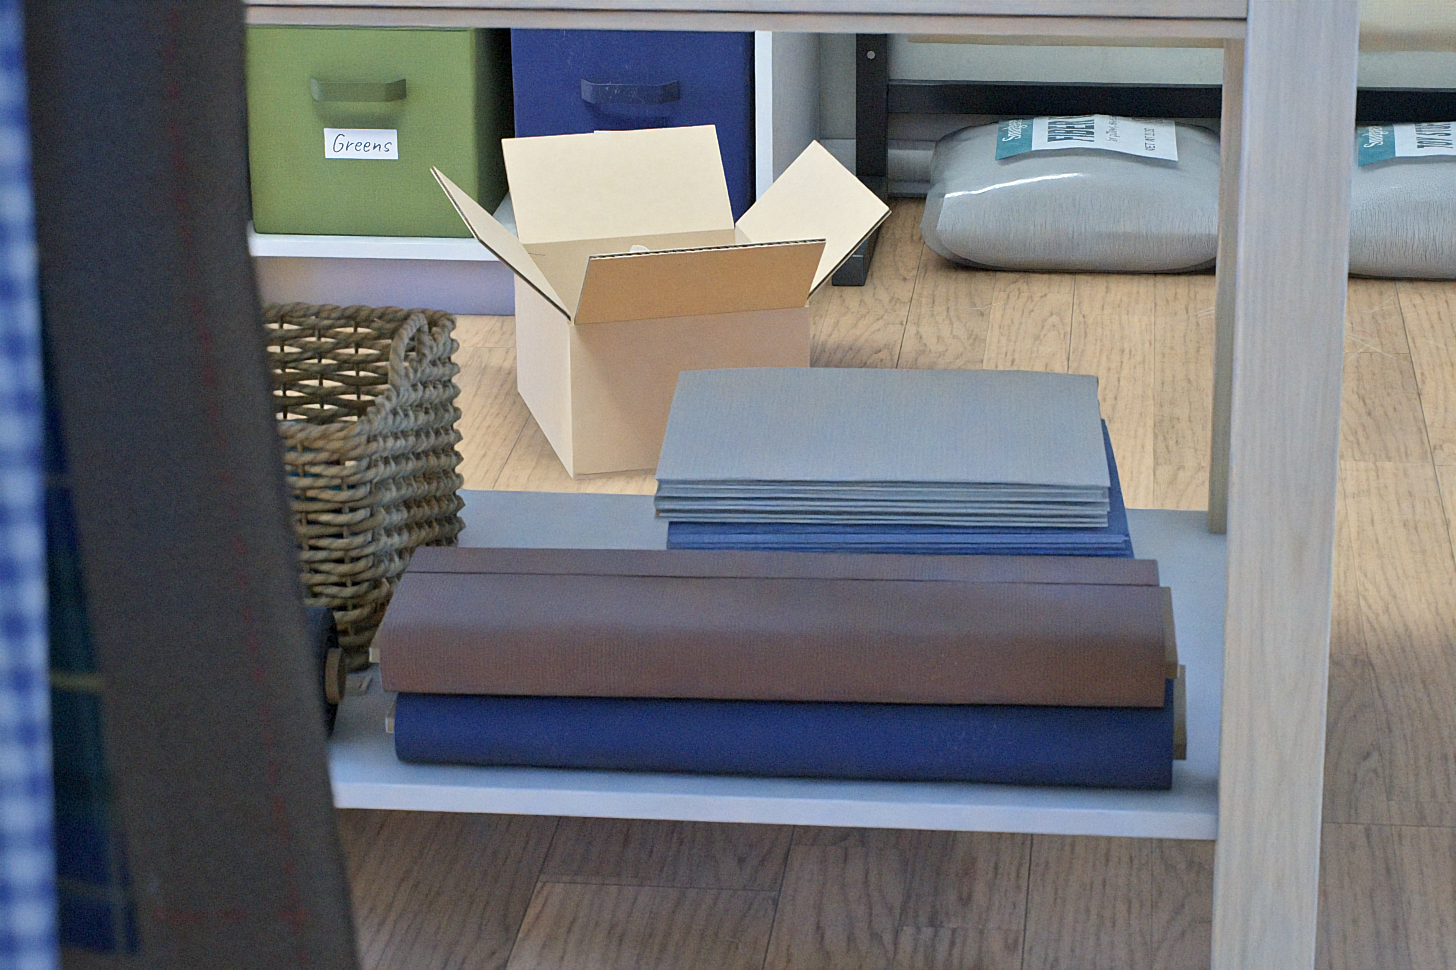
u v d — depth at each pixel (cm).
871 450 284.7
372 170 428.3
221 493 102.0
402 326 288.9
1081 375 302.5
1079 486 278.1
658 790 262.1
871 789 261.9
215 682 104.0
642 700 263.5
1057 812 258.6
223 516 102.2
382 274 435.1
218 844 106.0
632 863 292.7
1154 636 258.7
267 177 430.0
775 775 264.4
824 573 270.1
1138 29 243.6
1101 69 478.2
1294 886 257.4
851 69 481.8
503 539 311.0
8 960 83.3
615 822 300.1
